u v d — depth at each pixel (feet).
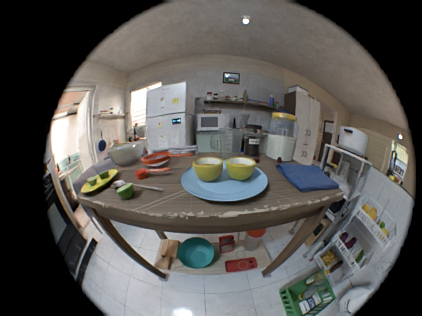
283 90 5.102
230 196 0.562
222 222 0.524
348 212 1.611
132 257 0.921
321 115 10.867
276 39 1.741
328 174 1.919
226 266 1.792
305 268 1.792
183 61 3.572
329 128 10.075
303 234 1.020
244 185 0.716
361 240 0.925
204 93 4.880
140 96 6.653
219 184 0.715
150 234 2.688
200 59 3.706
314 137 5.454
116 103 3.074
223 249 2.051
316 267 1.687
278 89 5.071
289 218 0.789
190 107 4.118
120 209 0.418
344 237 1.255
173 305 0.930
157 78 3.776
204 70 4.155
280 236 3.022
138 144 4.180
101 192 0.484
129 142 4.124
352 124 6.049
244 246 2.299
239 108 5.533
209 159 0.810
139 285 1.043
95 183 0.522
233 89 4.959
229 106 5.422
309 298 0.863
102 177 0.605
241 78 4.650
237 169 0.675
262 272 1.951
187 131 4.093
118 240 0.764
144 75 3.350
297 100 4.349
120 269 1.125
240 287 1.628
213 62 3.941
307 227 0.978
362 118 4.249
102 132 2.707
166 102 3.126
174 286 1.427
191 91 3.808
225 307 1.123
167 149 1.353
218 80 4.596
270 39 1.859
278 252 2.486
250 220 0.546
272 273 1.905
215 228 0.707
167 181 0.763
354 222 1.452
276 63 3.957
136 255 1.021
